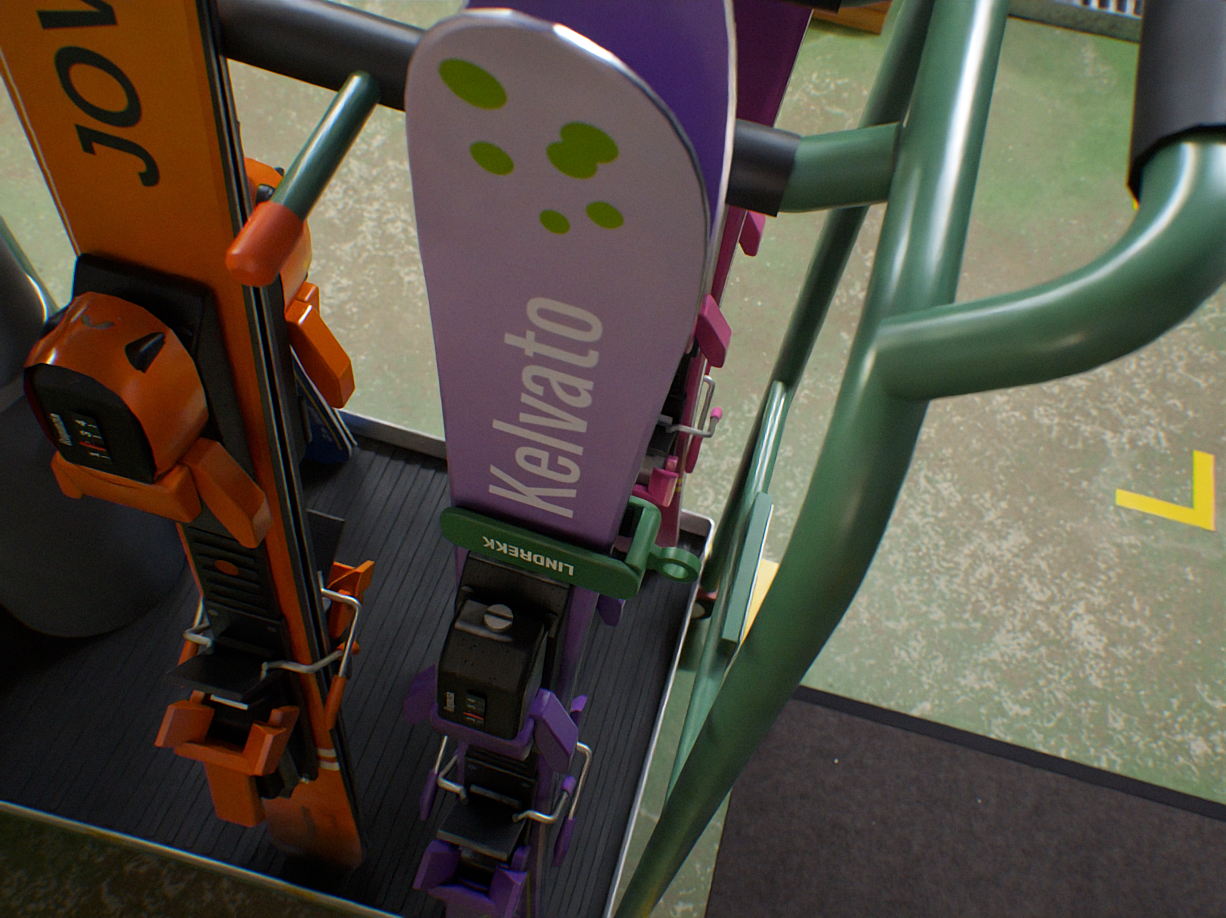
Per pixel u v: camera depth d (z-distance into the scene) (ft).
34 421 2.703
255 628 2.119
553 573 1.612
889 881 3.809
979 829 3.934
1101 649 4.371
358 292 4.990
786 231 5.451
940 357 0.897
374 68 1.206
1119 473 4.835
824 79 6.086
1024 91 6.162
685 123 1.098
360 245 5.141
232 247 1.065
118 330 1.372
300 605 2.077
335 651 2.318
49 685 3.463
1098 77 6.269
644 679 3.630
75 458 1.487
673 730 4.025
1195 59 0.912
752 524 2.468
